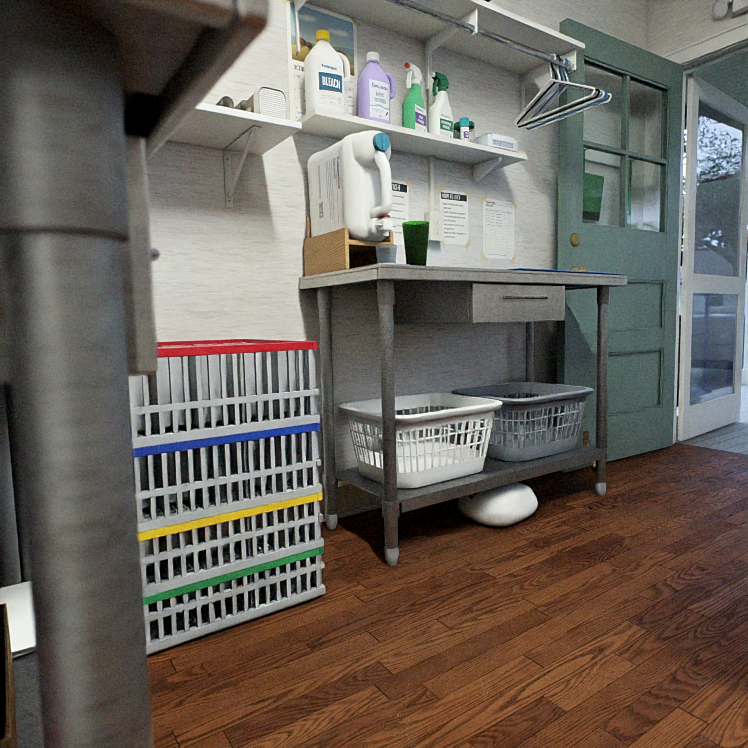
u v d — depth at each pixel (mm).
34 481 209
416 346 2276
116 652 222
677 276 3077
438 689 1116
